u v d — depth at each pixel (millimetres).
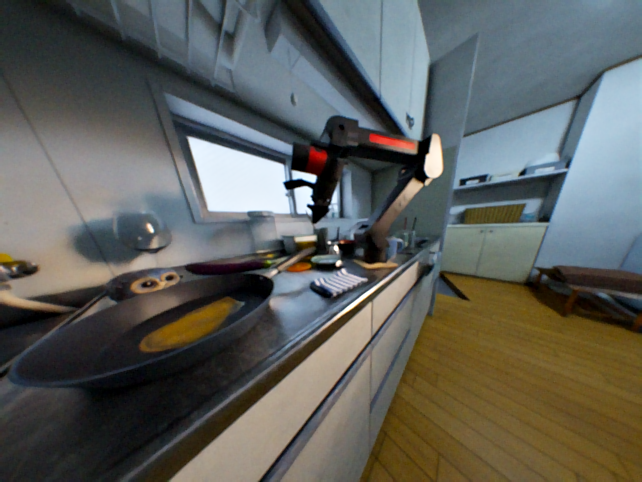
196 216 431
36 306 263
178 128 460
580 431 487
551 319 1016
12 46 240
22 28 243
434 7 691
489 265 1669
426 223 978
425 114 835
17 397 106
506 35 810
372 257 376
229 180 582
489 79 1063
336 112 521
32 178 266
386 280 287
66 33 269
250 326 161
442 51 873
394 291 346
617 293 893
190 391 106
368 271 352
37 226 275
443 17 727
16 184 257
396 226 1121
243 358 131
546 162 1281
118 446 80
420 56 655
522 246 1469
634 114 1000
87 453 78
